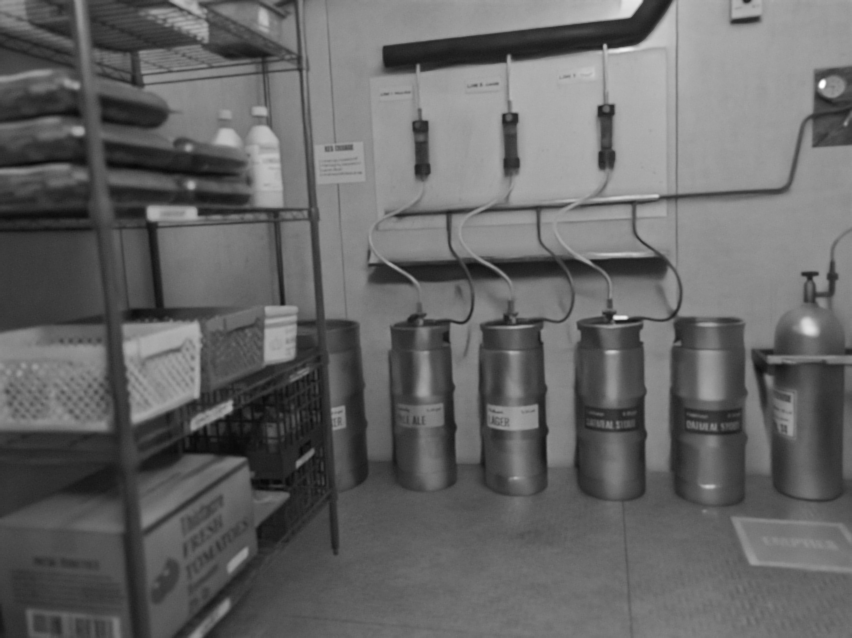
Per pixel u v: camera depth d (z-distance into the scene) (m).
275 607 1.803
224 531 1.519
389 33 2.644
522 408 2.401
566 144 2.540
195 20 1.681
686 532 2.111
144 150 1.317
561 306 2.625
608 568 1.918
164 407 1.381
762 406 2.505
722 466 2.267
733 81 2.392
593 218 2.552
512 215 2.619
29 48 1.654
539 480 2.456
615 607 1.728
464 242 2.679
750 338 2.485
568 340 2.635
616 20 2.379
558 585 1.842
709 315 2.414
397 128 2.678
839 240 2.380
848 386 2.432
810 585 1.793
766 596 1.750
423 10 2.603
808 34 2.323
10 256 1.622
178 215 1.327
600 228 2.555
